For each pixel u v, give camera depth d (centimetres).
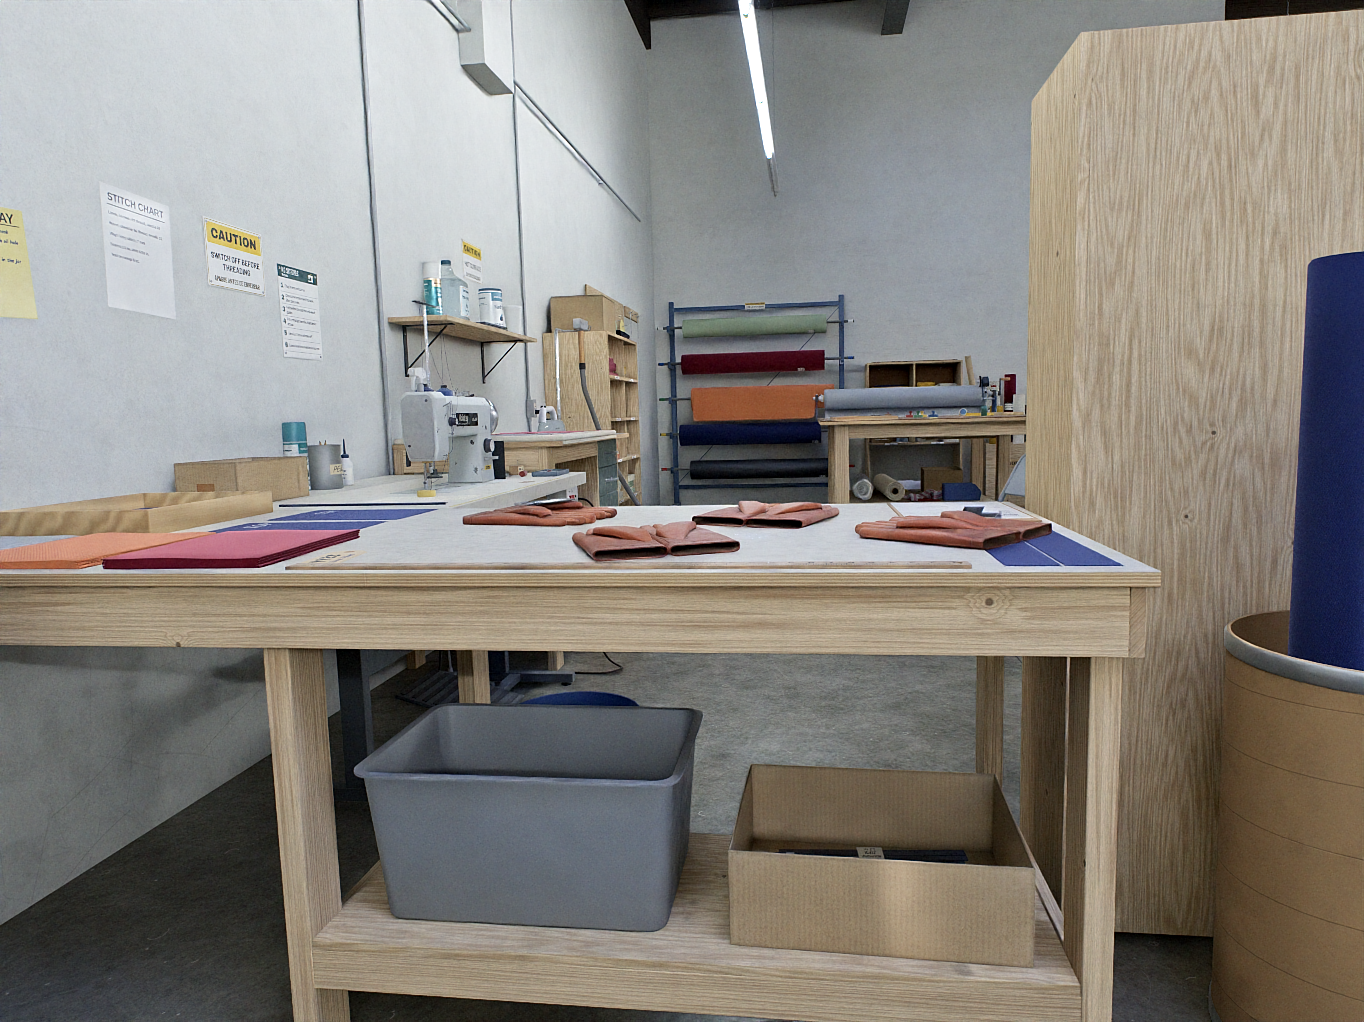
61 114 188.3
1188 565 148.3
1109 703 108.7
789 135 866.1
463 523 166.7
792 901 121.2
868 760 241.9
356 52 311.9
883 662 335.2
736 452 909.0
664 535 130.3
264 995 148.8
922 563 109.8
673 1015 141.2
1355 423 116.1
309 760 127.9
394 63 340.6
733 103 869.7
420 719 149.9
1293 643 124.7
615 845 124.8
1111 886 111.2
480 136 429.2
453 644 117.3
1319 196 139.3
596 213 662.1
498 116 454.5
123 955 161.2
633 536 128.5
